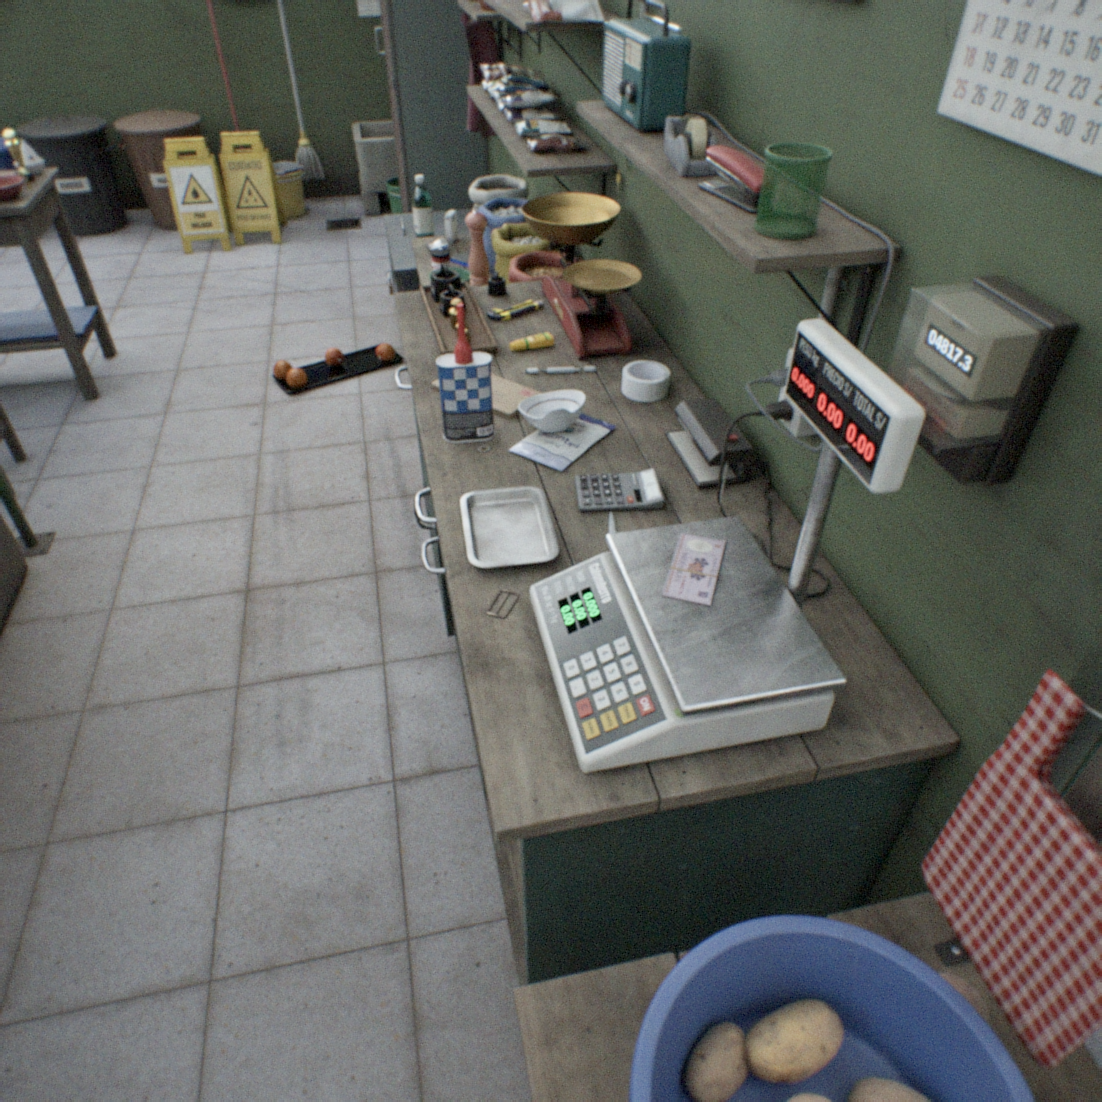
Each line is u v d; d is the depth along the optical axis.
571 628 1.136
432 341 1.962
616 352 1.895
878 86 1.045
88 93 4.987
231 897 1.789
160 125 4.753
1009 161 0.853
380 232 5.091
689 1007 0.804
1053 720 0.706
